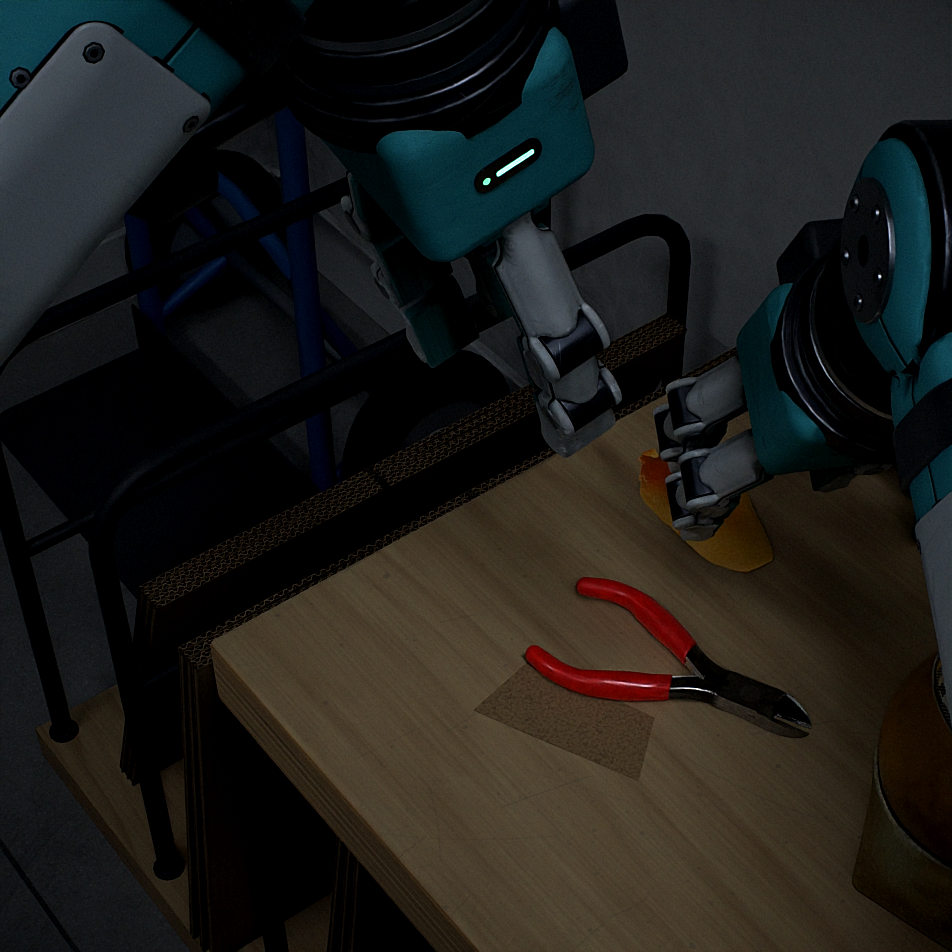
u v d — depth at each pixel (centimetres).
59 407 221.3
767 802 72.8
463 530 82.8
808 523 82.8
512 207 48.5
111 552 144.9
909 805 63.9
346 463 198.2
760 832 71.9
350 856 120.9
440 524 83.1
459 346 60.7
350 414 220.6
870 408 57.8
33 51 37.8
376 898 125.6
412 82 44.5
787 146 157.1
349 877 123.2
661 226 163.1
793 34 150.6
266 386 224.1
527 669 77.4
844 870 70.7
